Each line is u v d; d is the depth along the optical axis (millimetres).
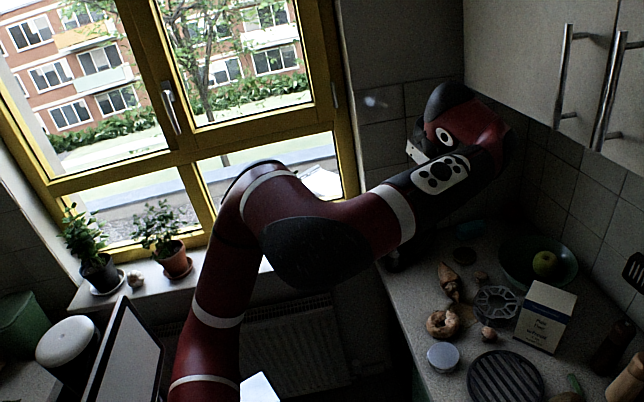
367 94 952
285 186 466
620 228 784
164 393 1589
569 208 974
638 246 736
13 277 1078
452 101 607
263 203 455
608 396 640
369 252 425
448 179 481
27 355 985
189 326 646
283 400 1682
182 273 1115
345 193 1229
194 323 635
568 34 432
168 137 1019
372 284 1366
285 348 1347
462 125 605
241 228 542
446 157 511
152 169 1060
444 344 832
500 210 1261
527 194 1182
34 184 1012
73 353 370
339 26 891
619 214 780
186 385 554
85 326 401
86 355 384
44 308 1175
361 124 997
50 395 877
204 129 1013
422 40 897
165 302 1255
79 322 407
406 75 945
